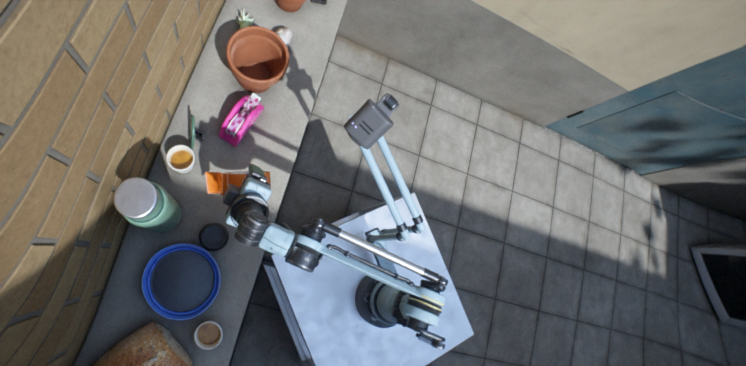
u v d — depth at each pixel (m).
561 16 1.475
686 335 2.428
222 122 1.047
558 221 2.237
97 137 0.590
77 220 0.614
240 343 1.571
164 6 0.672
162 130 0.964
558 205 2.259
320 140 1.848
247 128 1.032
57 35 0.401
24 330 0.576
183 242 0.961
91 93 0.518
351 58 1.987
